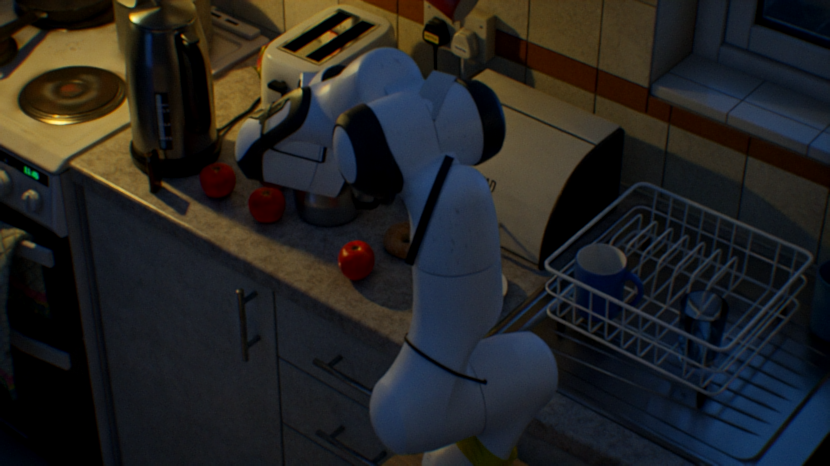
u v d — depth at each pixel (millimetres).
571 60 2718
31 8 3168
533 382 1932
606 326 2364
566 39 2704
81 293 2985
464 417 1895
